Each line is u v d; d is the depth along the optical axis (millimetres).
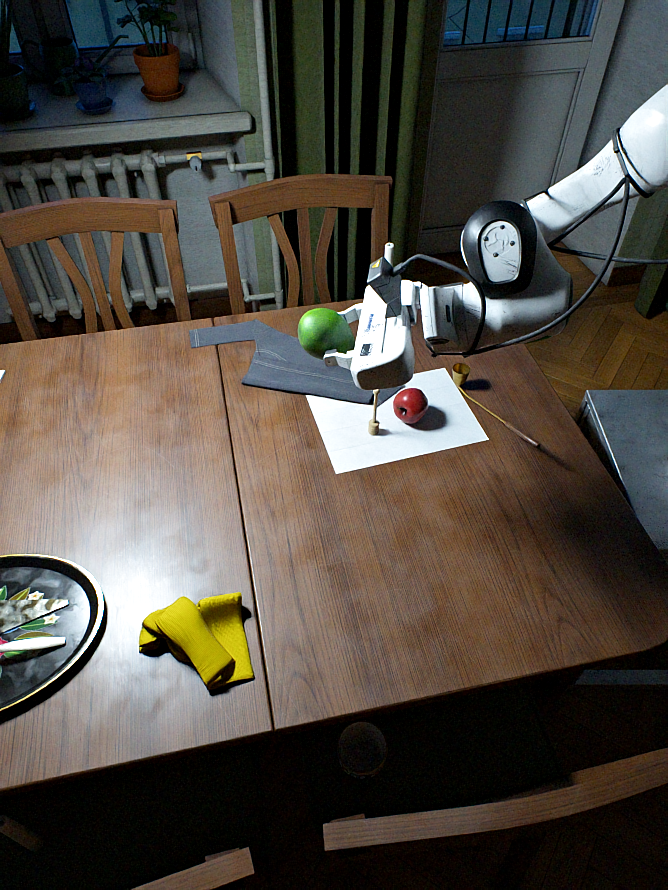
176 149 2165
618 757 1531
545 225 868
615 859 1393
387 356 811
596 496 1108
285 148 1956
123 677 897
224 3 1829
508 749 1092
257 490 1117
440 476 1138
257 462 1160
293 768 1516
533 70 2457
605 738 1560
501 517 1079
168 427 1218
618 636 937
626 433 1247
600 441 1267
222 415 1239
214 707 870
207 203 2324
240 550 1036
